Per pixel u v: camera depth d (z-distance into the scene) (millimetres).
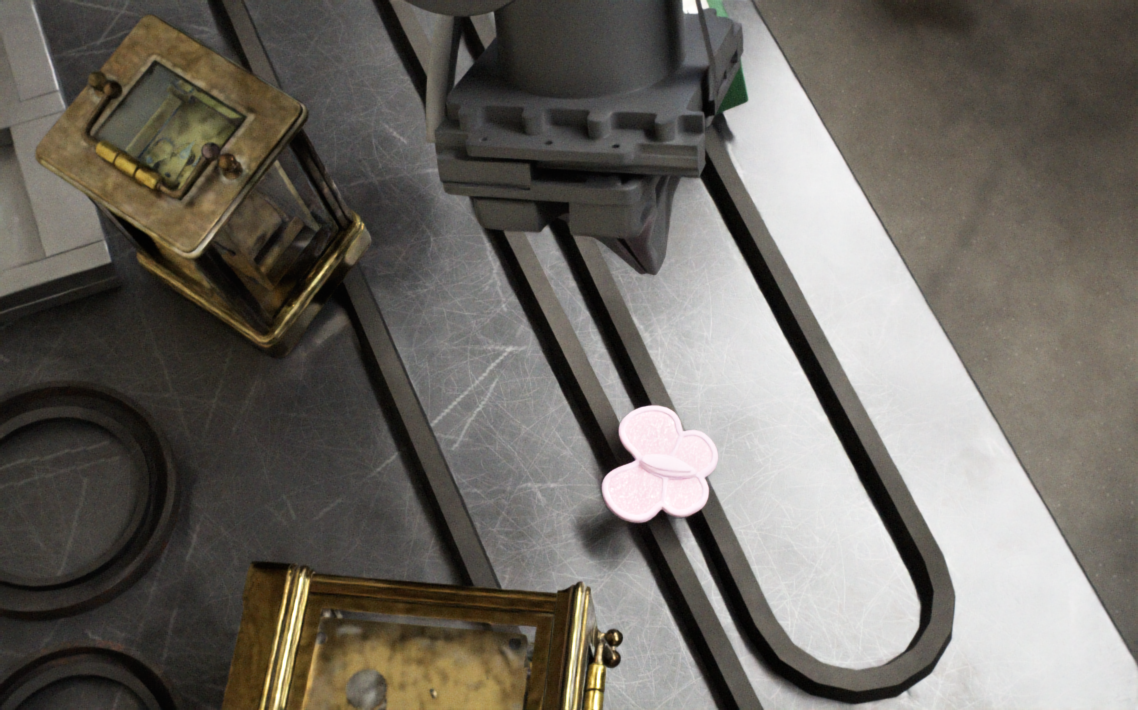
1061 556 631
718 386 666
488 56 496
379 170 716
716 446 653
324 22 757
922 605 620
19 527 633
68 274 666
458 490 640
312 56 747
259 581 550
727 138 727
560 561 628
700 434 627
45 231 676
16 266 681
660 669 608
